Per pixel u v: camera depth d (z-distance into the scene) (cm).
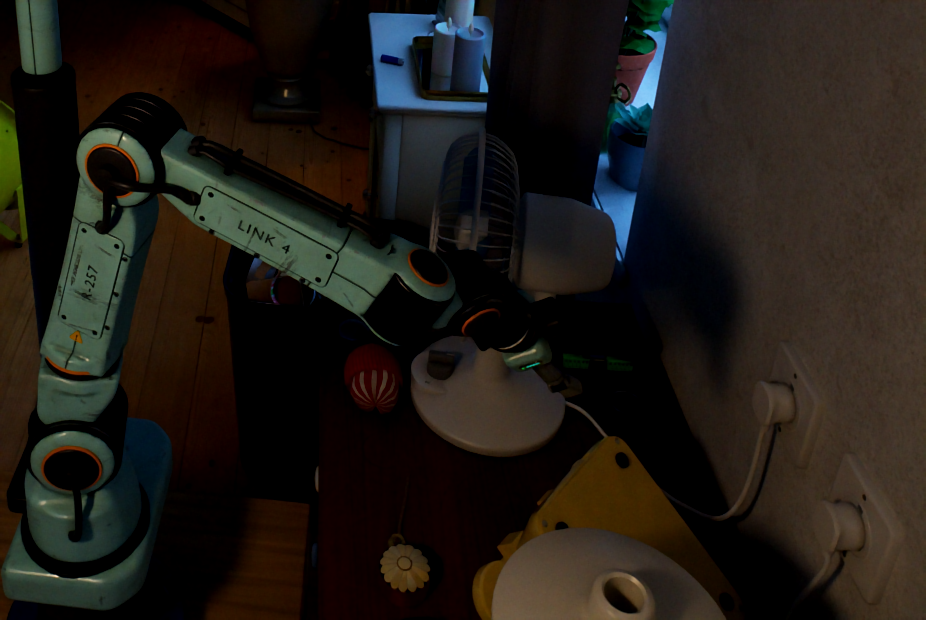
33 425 82.8
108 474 82.3
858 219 84.5
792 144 96.4
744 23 107.9
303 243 67.9
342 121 340.2
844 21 87.7
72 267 75.6
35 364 237.6
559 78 127.1
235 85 362.3
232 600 101.8
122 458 88.9
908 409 76.7
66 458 80.5
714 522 105.0
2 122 267.8
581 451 113.1
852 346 84.8
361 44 364.9
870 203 82.8
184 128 73.0
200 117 341.7
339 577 98.9
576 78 127.9
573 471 95.1
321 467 111.0
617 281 144.1
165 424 221.7
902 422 77.4
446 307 67.0
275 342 189.2
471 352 122.4
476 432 113.0
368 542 102.5
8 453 214.2
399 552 98.3
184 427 221.0
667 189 129.2
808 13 94.1
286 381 193.3
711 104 116.0
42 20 79.3
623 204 157.9
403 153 206.0
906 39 78.5
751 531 102.4
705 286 116.1
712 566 94.5
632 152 157.3
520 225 107.2
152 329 248.7
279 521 110.1
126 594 85.5
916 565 75.1
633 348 123.9
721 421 110.5
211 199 69.3
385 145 205.4
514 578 72.9
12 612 95.7
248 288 193.1
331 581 98.5
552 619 69.2
